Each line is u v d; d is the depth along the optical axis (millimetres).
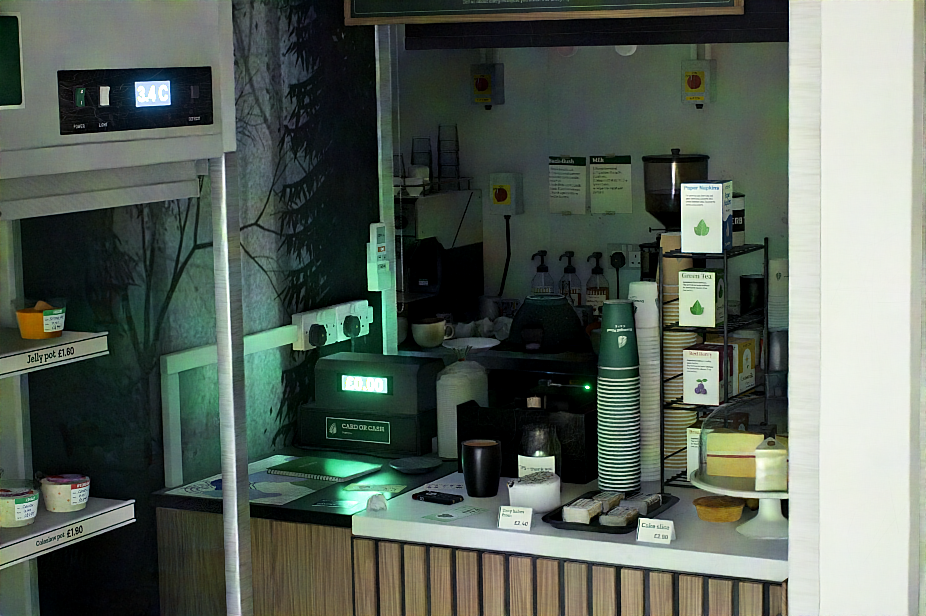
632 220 6523
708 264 6418
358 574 3921
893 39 1223
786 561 3517
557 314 6075
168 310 4203
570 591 3705
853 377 1262
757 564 3542
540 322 6063
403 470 4297
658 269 4264
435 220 6430
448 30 4324
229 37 3116
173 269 4212
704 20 4048
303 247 4666
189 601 4153
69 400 3923
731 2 3932
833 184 1252
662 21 4091
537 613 3745
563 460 4180
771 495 3572
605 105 6516
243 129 4423
